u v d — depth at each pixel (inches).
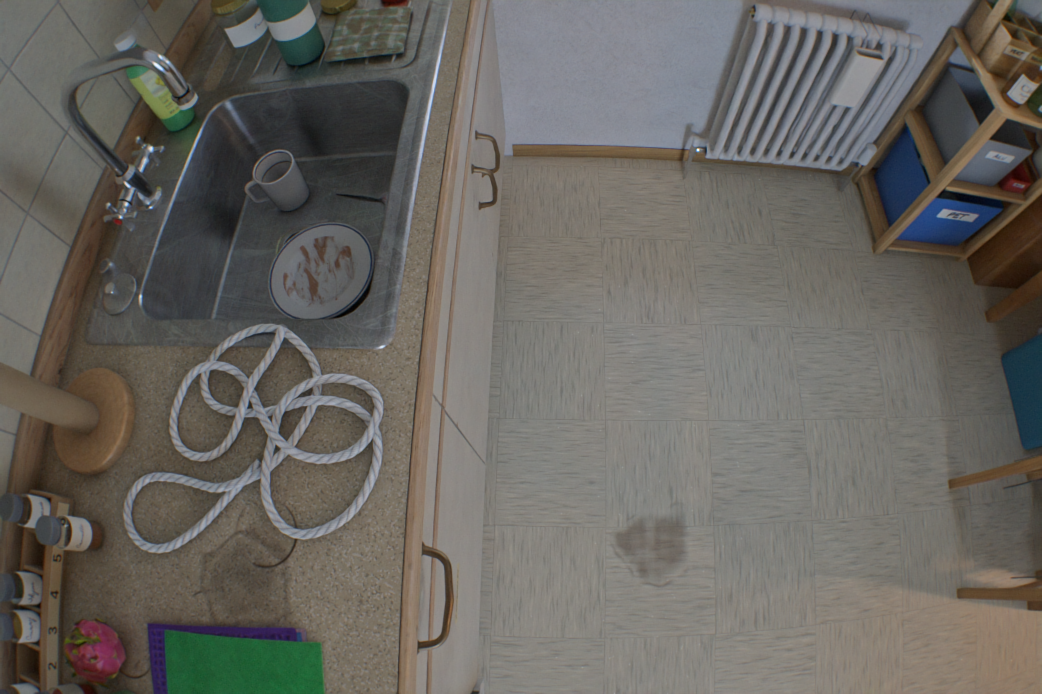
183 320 25.65
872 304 63.64
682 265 65.98
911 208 56.72
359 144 36.61
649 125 65.98
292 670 19.54
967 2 40.22
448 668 32.31
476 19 34.56
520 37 53.56
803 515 54.91
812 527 54.38
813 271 65.43
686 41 52.76
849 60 45.33
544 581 53.57
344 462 23.03
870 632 49.77
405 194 27.77
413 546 21.77
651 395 60.28
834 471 56.45
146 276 26.84
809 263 65.85
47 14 19.97
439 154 28.86
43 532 18.20
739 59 51.67
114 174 28.22
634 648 50.82
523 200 69.86
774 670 49.16
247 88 31.76
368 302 25.64
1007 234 56.76
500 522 55.83
